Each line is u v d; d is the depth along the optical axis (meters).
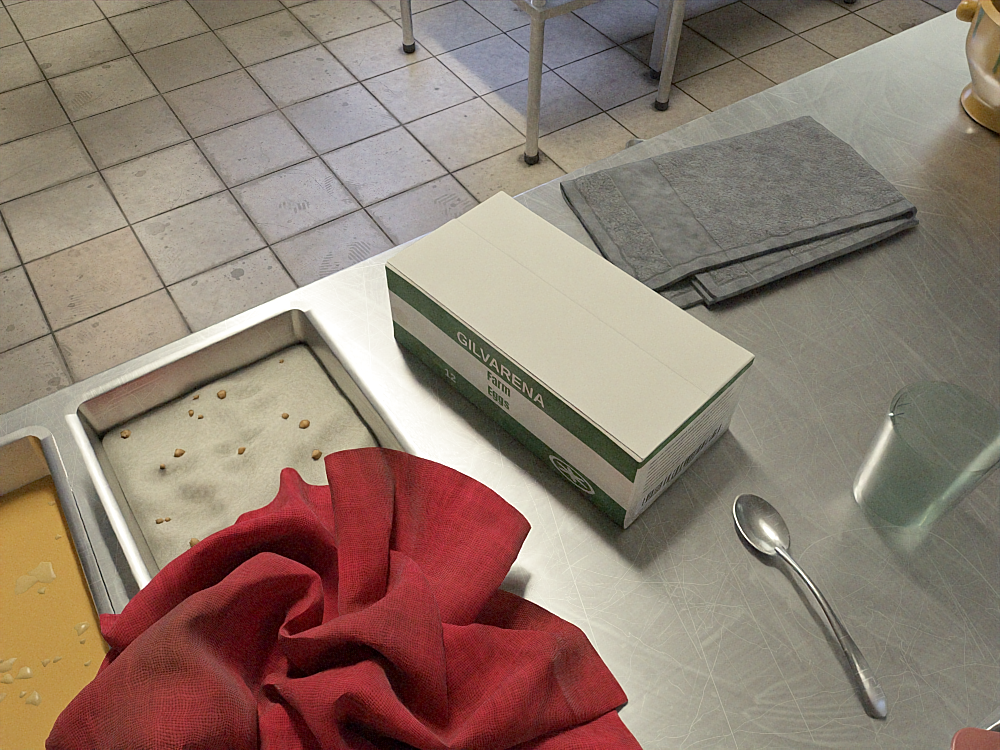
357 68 2.435
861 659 0.426
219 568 0.417
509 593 0.424
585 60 2.466
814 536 0.484
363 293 0.606
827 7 2.667
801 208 0.642
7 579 0.456
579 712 0.403
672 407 0.451
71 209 2.037
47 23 2.590
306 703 0.359
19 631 0.437
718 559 0.475
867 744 0.412
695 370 0.469
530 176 2.122
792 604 0.458
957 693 0.428
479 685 0.396
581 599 0.459
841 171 0.670
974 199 0.675
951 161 0.706
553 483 0.506
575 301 0.502
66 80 2.391
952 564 0.473
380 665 0.375
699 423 0.468
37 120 2.268
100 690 0.350
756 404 0.544
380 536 0.430
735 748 0.411
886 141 0.724
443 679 0.383
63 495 0.448
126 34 2.550
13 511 0.482
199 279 1.886
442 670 0.383
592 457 0.465
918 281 0.616
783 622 0.451
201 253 1.940
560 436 0.479
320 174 2.125
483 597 0.409
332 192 2.080
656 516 0.492
